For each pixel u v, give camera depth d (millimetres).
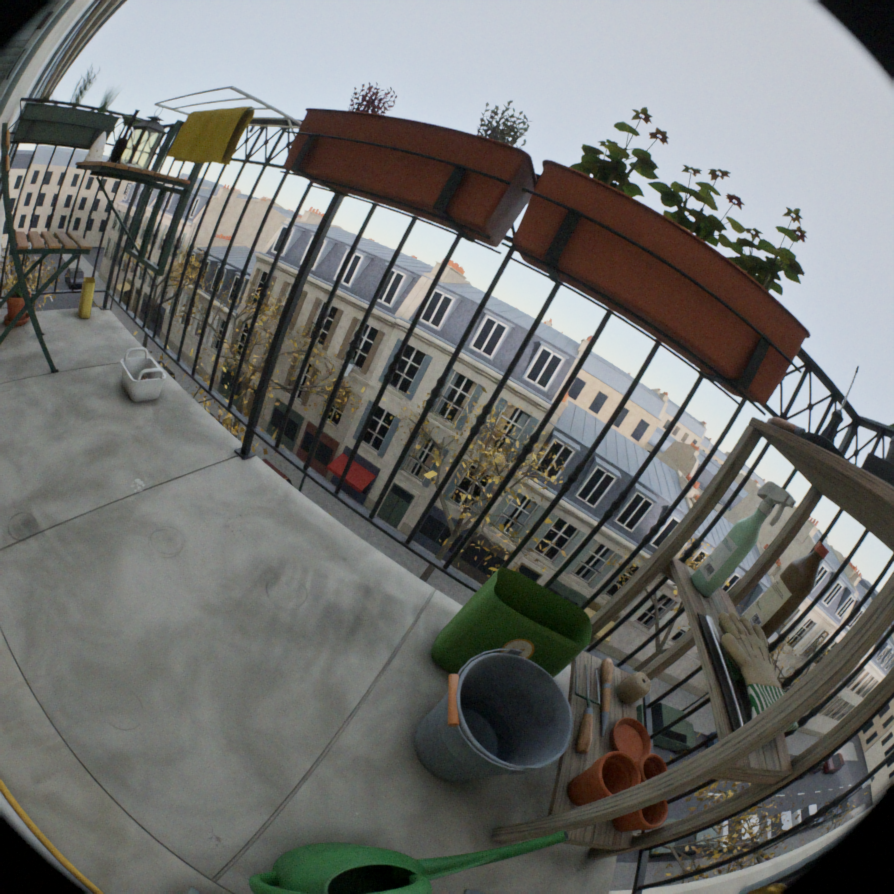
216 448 987
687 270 403
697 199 389
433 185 502
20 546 358
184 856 132
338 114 511
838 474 265
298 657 583
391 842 305
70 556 442
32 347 763
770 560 535
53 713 192
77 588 406
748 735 174
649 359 614
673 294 422
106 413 812
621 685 656
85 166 608
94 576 453
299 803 322
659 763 403
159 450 840
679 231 389
